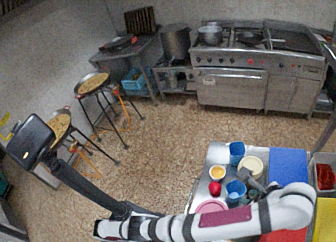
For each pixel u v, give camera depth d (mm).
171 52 1995
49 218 1460
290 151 527
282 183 457
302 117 1704
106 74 1823
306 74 1265
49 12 1409
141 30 2319
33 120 251
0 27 905
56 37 1607
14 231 1099
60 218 1458
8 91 1162
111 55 1991
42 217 1470
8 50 1073
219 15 1877
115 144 2122
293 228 156
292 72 1329
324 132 466
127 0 2088
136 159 1890
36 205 1605
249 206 202
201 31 1652
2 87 1088
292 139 1558
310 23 1395
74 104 2040
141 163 1838
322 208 335
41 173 1575
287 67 1320
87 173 1876
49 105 1682
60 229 1353
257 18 1705
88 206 1549
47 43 1512
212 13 1891
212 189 573
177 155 1813
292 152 521
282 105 1630
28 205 1609
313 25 1389
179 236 213
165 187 1577
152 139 2049
